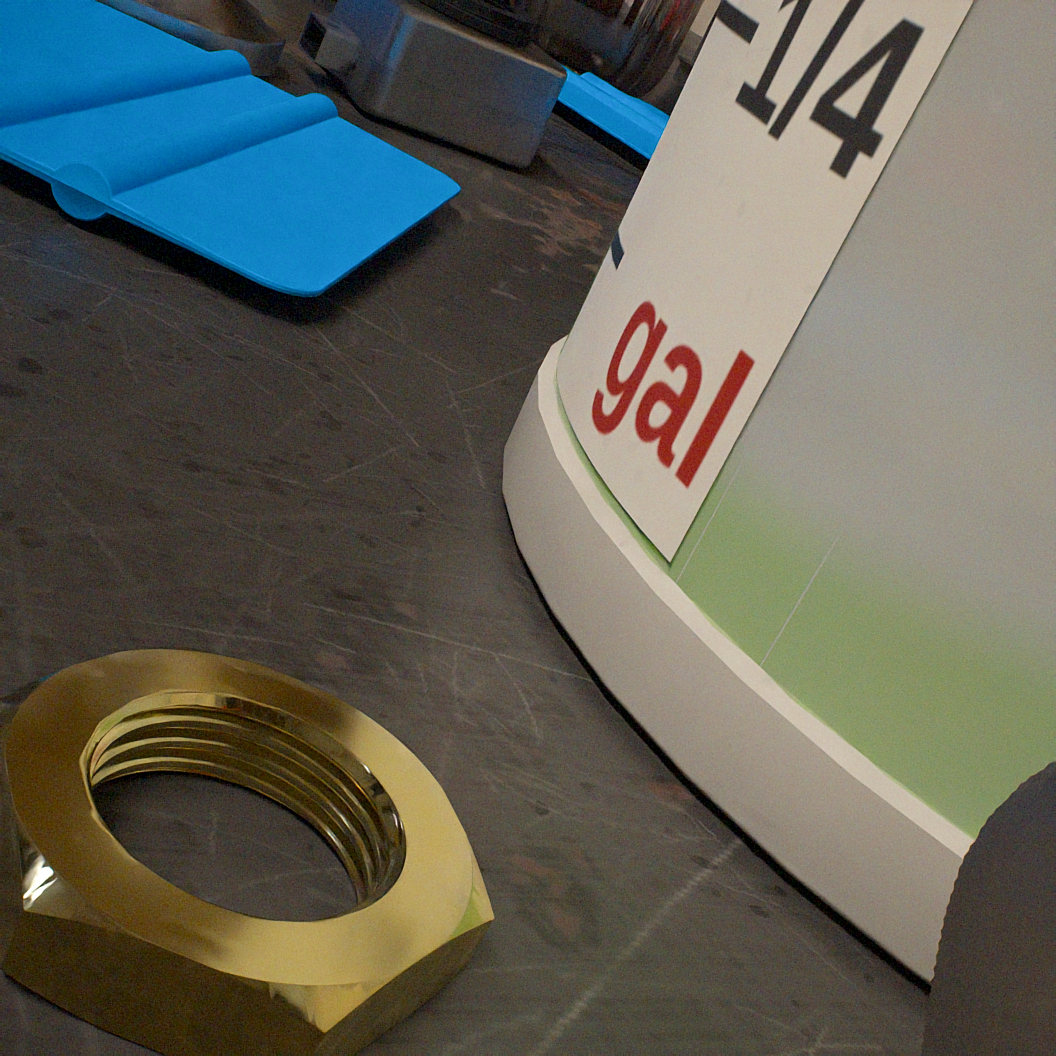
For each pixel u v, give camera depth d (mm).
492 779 120
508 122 325
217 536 134
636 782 129
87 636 113
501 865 110
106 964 80
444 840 98
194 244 183
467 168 316
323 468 156
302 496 149
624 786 128
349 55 319
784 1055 106
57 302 164
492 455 180
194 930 81
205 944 81
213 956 80
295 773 103
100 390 150
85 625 114
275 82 307
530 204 312
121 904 80
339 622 131
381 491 158
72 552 122
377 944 86
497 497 170
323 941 85
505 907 106
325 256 202
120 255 184
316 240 206
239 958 81
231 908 94
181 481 140
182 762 102
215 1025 81
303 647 125
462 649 136
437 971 92
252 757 103
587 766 128
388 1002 87
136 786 100
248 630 123
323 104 270
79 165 182
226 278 194
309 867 101
